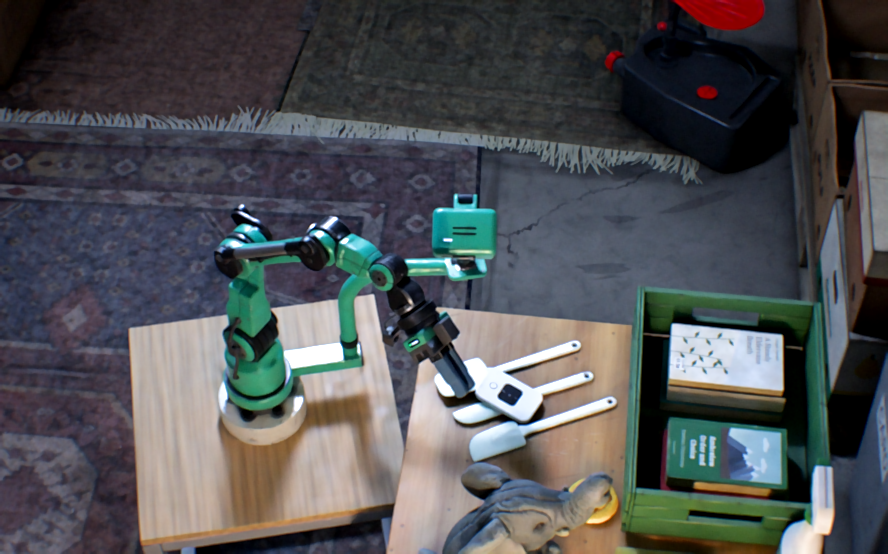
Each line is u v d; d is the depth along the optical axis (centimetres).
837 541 295.4
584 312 338.9
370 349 243.5
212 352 243.3
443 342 184.4
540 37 407.7
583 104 388.2
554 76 396.1
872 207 270.5
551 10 416.1
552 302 341.1
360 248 186.2
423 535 211.5
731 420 223.4
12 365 329.2
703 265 348.6
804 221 342.3
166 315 339.2
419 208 362.1
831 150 322.0
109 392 323.7
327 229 187.7
